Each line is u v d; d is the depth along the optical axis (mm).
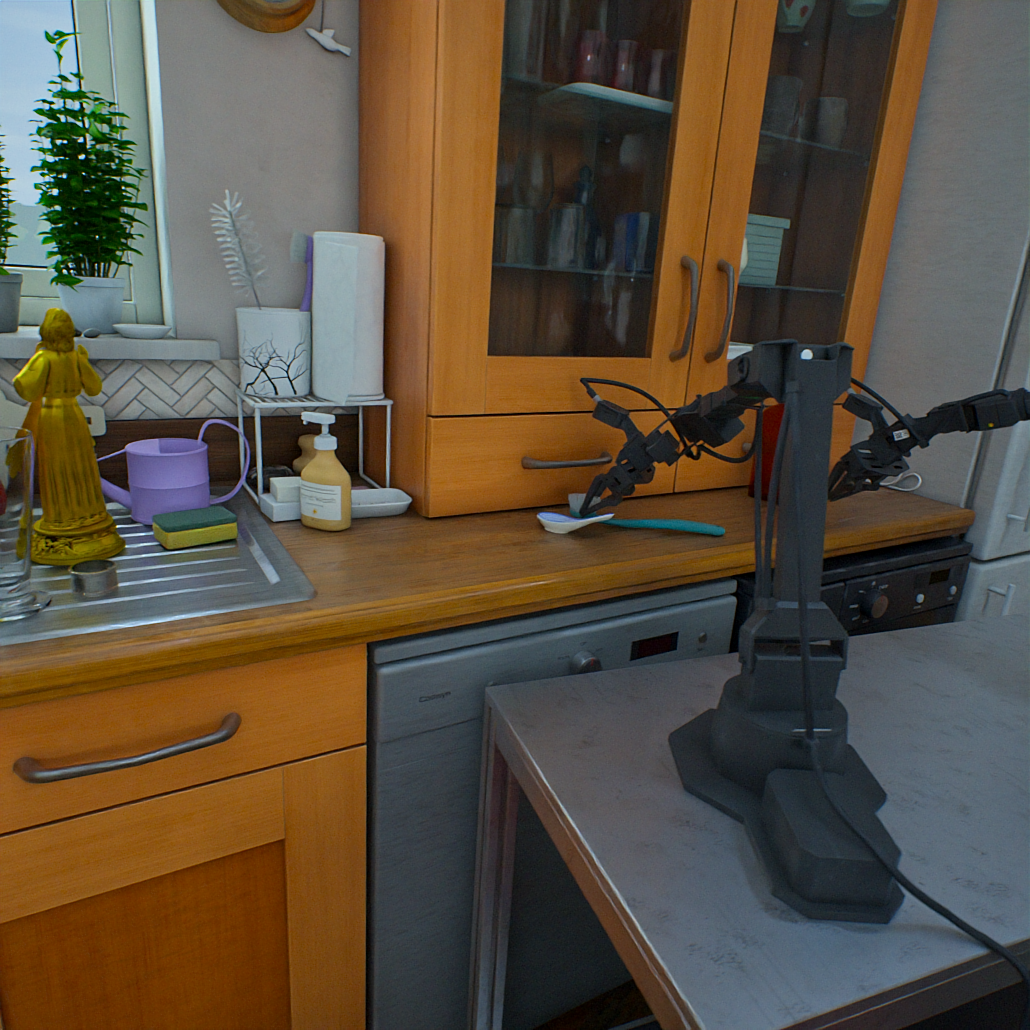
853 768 782
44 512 904
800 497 677
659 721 863
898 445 1123
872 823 632
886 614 1334
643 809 713
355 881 950
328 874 926
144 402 1208
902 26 1349
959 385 1433
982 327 1387
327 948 959
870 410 1151
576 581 967
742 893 619
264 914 905
